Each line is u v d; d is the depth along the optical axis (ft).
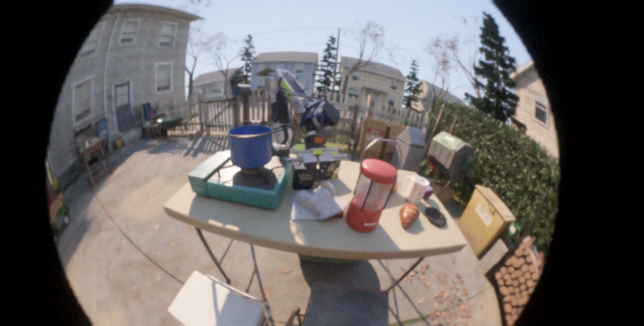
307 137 1.703
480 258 2.717
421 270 3.068
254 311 1.582
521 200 1.599
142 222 3.397
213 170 1.691
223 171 1.745
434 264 3.142
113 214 3.042
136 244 2.644
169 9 6.942
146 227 3.303
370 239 1.365
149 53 9.614
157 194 4.757
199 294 1.583
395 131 8.391
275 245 1.357
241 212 1.554
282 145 2.526
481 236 2.900
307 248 1.298
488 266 2.018
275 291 2.762
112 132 8.525
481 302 1.301
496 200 2.714
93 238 1.626
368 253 1.261
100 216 2.559
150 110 10.442
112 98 6.934
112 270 1.462
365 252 1.260
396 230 1.461
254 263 3.305
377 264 3.424
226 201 1.670
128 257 2.157
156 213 3.929
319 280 3.078
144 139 11.294
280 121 2.190
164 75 14.578
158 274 2.271
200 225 1.415
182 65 16.976
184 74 18.325
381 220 1.597
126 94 9.139
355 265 3.434
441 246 1.204
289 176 2.269
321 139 1.604
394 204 1.859
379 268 3.314
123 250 2.222
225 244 3.630
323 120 1.526
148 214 3.772
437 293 2.305
